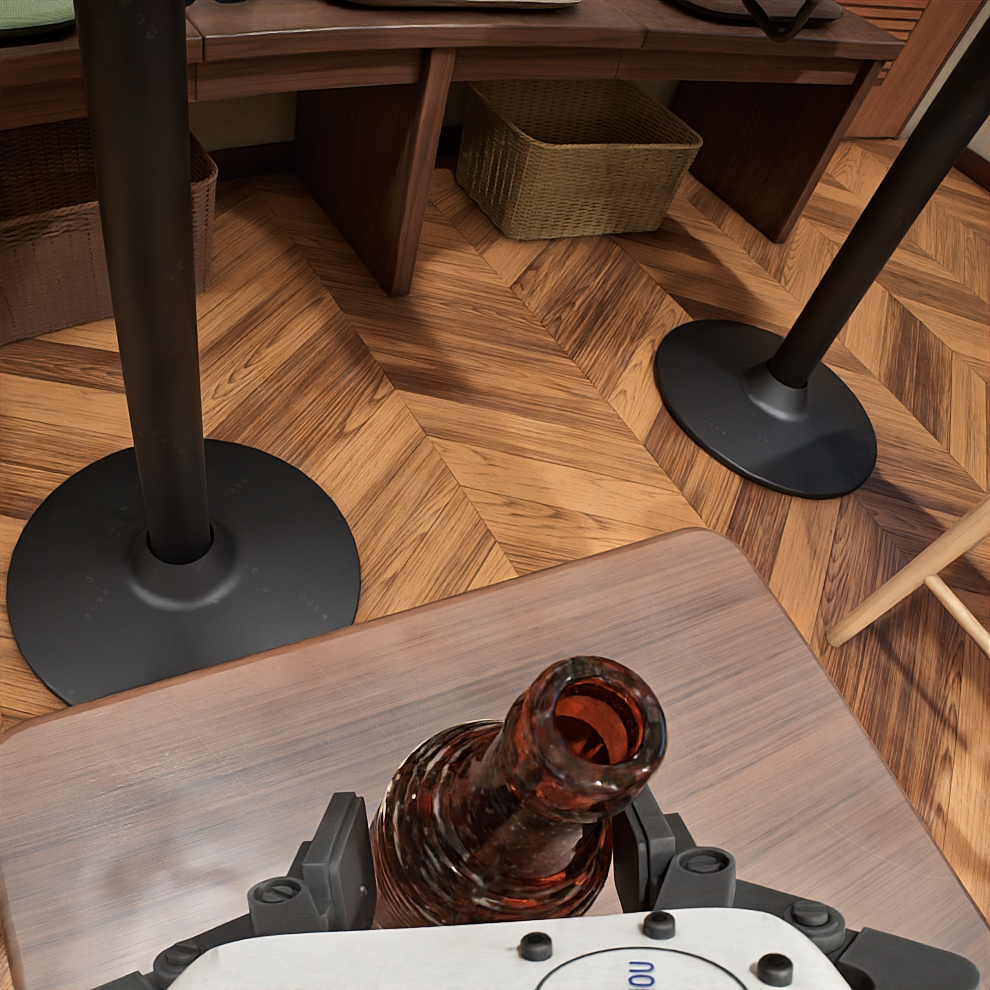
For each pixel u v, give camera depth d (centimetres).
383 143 106.8
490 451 105.3
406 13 85.4
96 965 27.2
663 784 34.1
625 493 104.4
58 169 112.2
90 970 27.1
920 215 175.0
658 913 10.7
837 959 11.5
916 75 184.4
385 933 11.9
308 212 132.4
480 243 133.5
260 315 115.1
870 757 36.1
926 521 110.8
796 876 32.3
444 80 92.6
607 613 38.7
